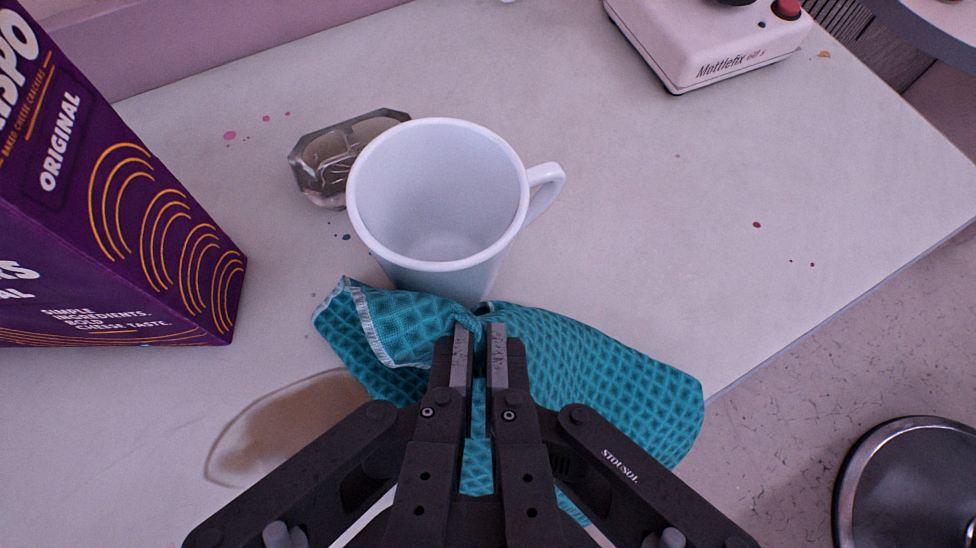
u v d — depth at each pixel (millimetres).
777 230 360
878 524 1020
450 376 155
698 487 1081
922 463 1067
